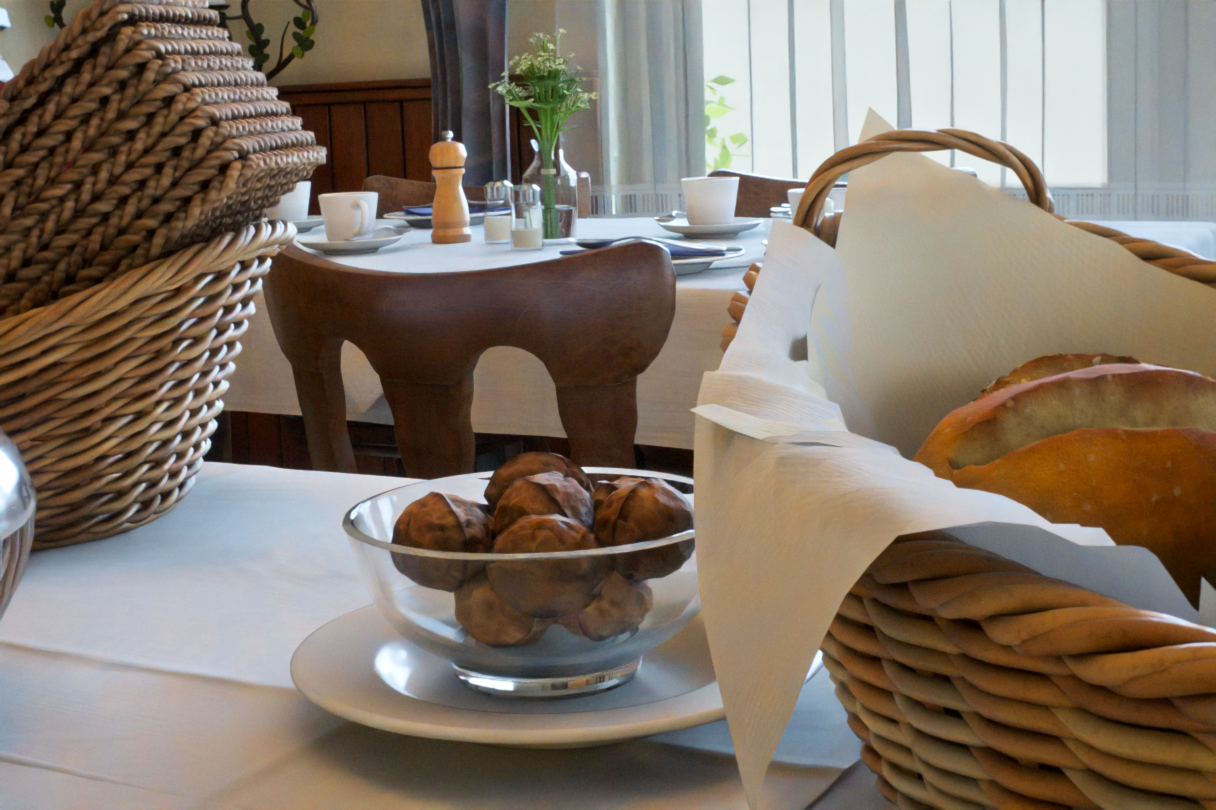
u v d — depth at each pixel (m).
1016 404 0.448
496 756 0.539
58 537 0.814
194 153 0.782
